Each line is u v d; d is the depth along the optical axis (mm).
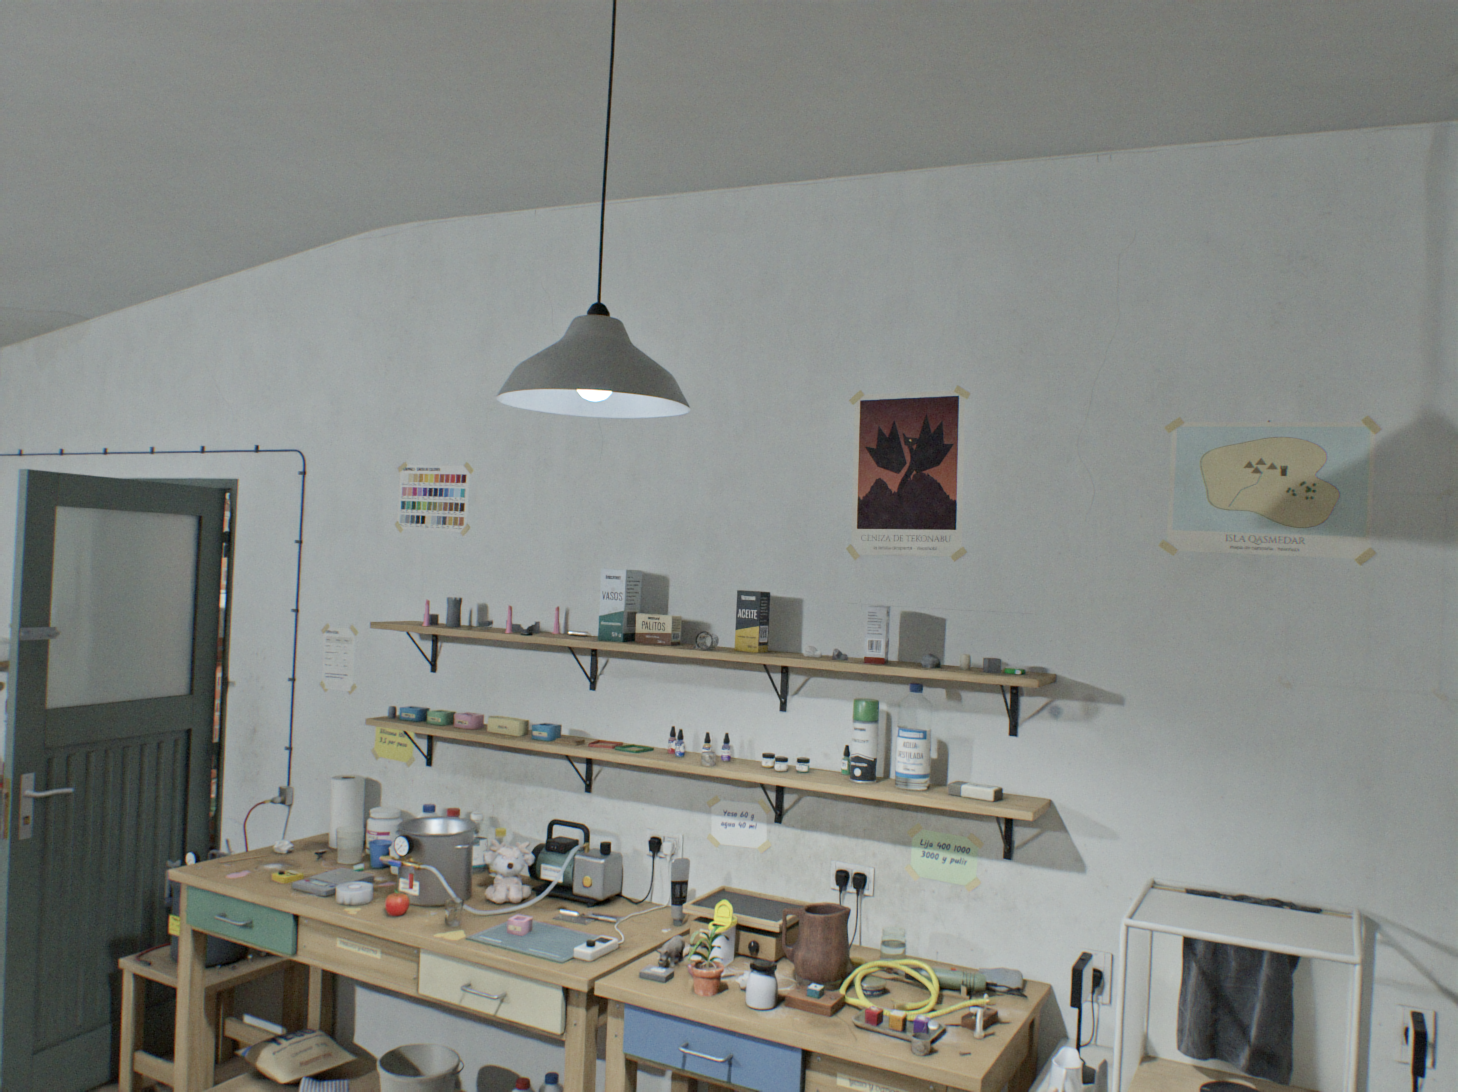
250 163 3247
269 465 4058
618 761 3088
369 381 3842
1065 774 2718
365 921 2941
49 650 3525
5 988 3390
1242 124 2504
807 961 2601
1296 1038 2432
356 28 2322
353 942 2993
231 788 4088
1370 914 2404
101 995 3715
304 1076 3440
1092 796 2686
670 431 3274
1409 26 2003
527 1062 3425
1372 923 2401
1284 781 2494
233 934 3186
